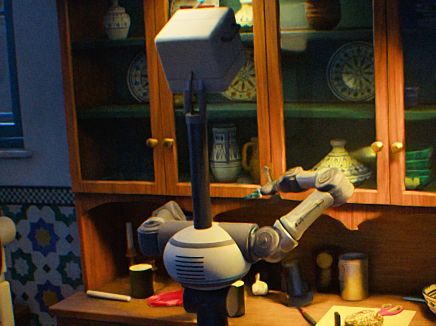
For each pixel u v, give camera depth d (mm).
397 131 2817
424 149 2816
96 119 3386
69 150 3271
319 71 3161
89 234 3421
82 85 3281
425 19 2736
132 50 3395
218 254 2636
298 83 3203
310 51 3150
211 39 2461
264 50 2890
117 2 3356
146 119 3464
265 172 2906
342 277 3229
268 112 2952
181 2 3237
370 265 3313
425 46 3000
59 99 3587
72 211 3722
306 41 2839
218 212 3154
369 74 3075
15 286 3952
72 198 3703
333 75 3107
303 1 3102
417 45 3009
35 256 3862
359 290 3225
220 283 2677
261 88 2934
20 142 3778
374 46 2759
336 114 2905
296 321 3062
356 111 2878
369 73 2803
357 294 3227
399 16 2704
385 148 2848
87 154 3357
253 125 3314
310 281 3419
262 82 2927
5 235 3355
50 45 3526
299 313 3136
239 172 3245
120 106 3339
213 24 2497
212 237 2657
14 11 3539
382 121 2824
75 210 3715
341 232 3314
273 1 2828
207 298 2751
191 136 2602
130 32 3375
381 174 2879
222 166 3200
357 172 3031
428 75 3028
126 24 3184
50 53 3537
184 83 2586
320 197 2651
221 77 2539
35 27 3526
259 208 3403
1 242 3356
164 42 2506
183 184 3147
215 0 3186
